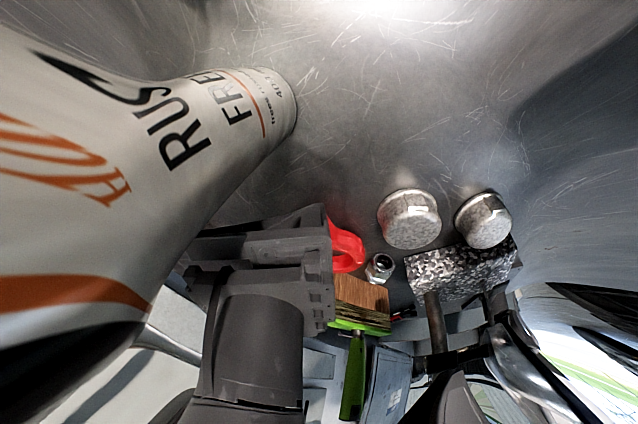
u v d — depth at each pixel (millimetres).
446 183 144
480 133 106
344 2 61
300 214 150
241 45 87
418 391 7828
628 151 89
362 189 164
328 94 111
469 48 65
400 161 138
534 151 93
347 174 155
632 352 3069
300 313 97
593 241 150
